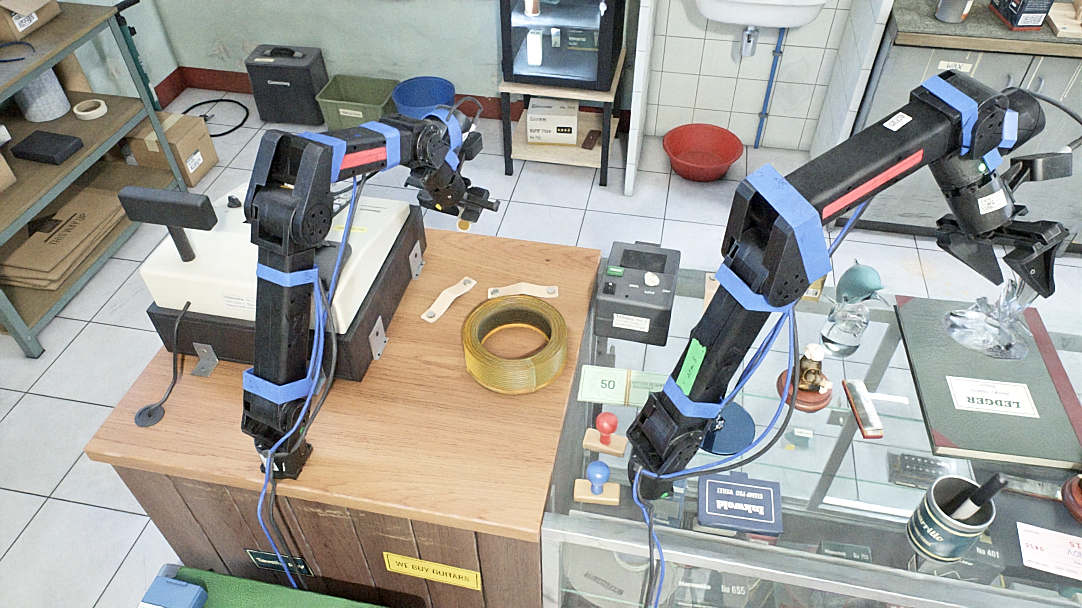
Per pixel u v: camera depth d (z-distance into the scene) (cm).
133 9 322.3
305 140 86.1
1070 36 216.1
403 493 101.0
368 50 329.4
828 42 286.2
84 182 288.6
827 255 76.7
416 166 105.7
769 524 95.4
